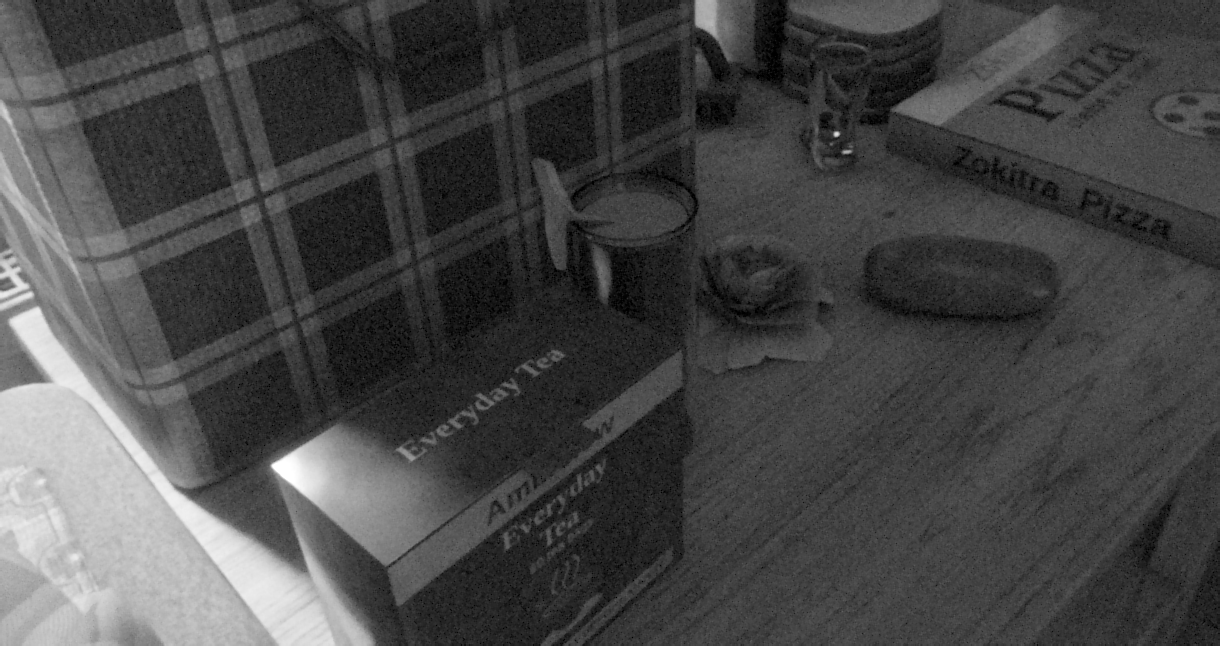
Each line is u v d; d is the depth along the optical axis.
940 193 0.755
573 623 0.443
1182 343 0.608
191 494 0.549
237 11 0.450
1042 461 0.538
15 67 0.403
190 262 0.485
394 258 0.568
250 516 0.534
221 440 0.540
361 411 0.397
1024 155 0.725
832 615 0.469
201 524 0.532
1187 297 0.643
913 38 0.816
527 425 0.386
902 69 0.821
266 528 0.527
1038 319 0.633
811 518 0.515
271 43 0.466
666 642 0.462
